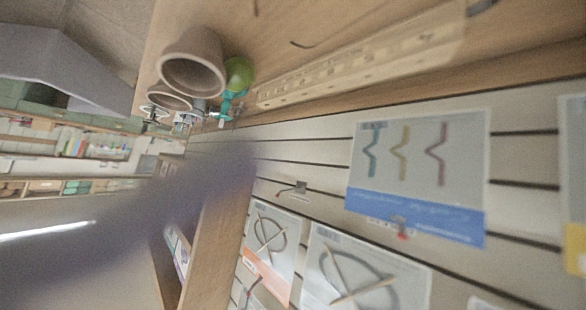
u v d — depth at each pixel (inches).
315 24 6.55
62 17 28.85
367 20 6.10
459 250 6.55
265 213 11.50
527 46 6.29
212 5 6.32
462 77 7.57
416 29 5.55
